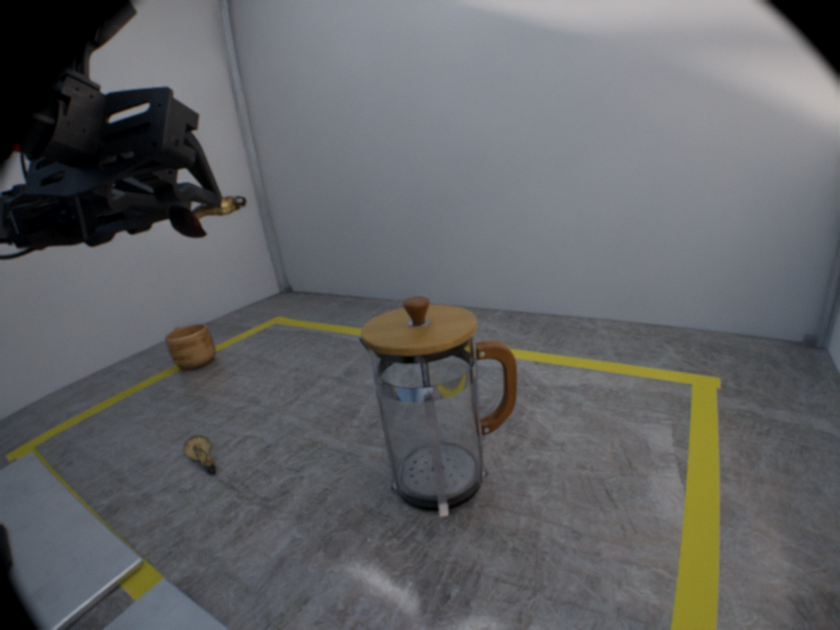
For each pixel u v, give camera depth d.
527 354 0.763
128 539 0.436
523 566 0.378
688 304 0.782
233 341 0.961
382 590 0.368
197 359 0.829
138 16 0.780
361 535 0.427
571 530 0.409
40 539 0.421
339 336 0.927
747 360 0.670
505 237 0.901
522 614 0.336
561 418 0.578
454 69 0.789
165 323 1.013
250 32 0.959
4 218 0.320
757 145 0.615
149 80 0.857
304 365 0.808
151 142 0.219
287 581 0.382
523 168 0.818
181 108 0.225
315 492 0.490
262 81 1.011
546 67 0.714
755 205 0.656
